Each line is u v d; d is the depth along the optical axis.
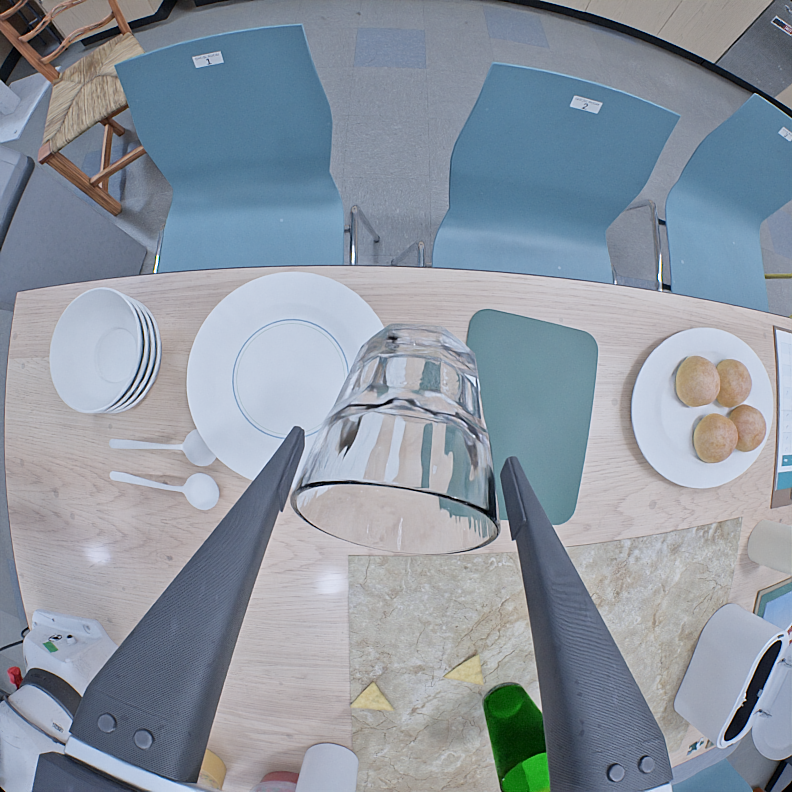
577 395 0.441
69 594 0.401
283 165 0.689
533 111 0.483
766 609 0.427
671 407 0.446
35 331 0.423
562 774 0.056
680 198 0.771
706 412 0.448
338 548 0.423
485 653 0.418
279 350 0.398
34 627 0.383
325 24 1.270
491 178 0.636
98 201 1.056
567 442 0.437
